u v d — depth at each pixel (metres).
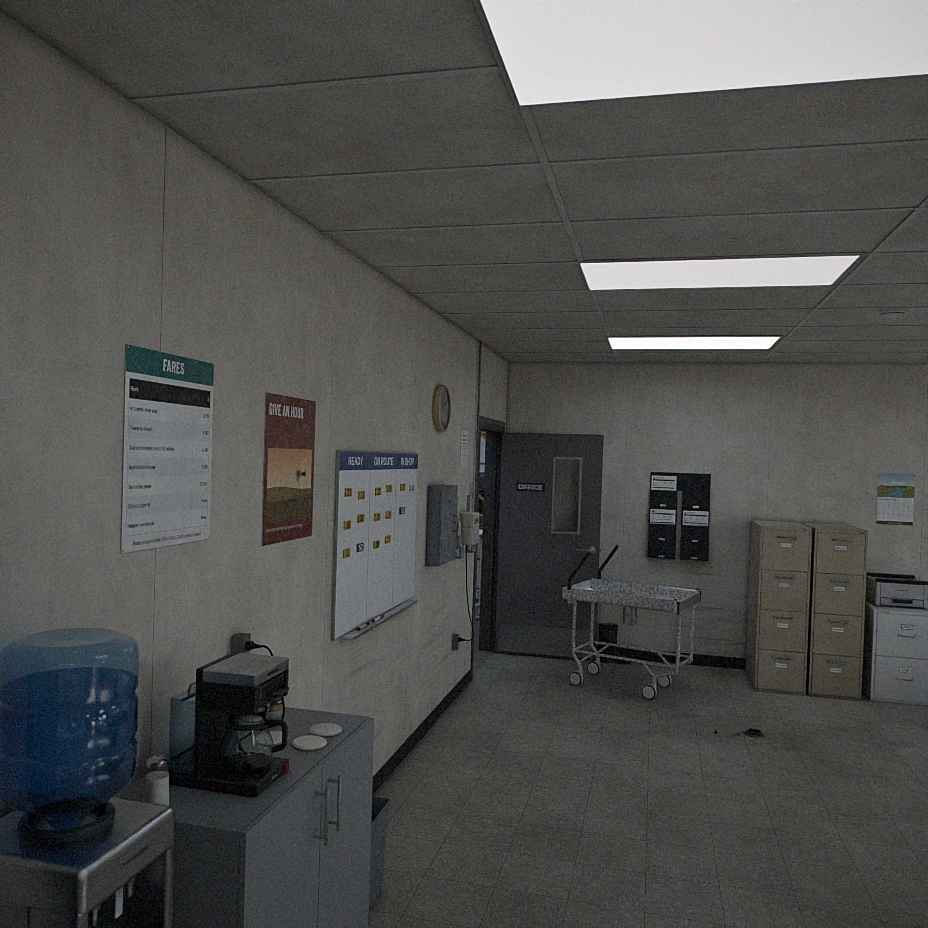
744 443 6.918
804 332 5.309
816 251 3.320
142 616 2.210
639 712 5.651
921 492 6.586
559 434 7.080
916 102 1.952
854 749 5.041
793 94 1.931
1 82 1.679
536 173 2.519
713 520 6.987
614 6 1.563
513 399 7.408
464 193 2.731
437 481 5.154
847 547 6.114
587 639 7.038
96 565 2.019
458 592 5.824
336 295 3.448
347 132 2.244
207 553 2.521
